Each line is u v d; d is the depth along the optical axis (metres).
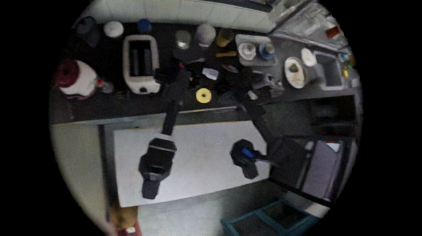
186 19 0.866
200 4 0.752
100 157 1.258
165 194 0.842
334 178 1.034
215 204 1.669
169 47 0.858
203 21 0.907
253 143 1.065
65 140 0.759
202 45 0.856
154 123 1.556
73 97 0.596
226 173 0.976
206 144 0.953
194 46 0.909
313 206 2.006
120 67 0.761
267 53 1.030
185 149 0.908
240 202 1.771
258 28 1.045
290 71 1.140
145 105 0.784
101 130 1.343
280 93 1.065
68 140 0.795
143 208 1.423
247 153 0.915
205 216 1.616
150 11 0.747
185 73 0.474
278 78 1.101
